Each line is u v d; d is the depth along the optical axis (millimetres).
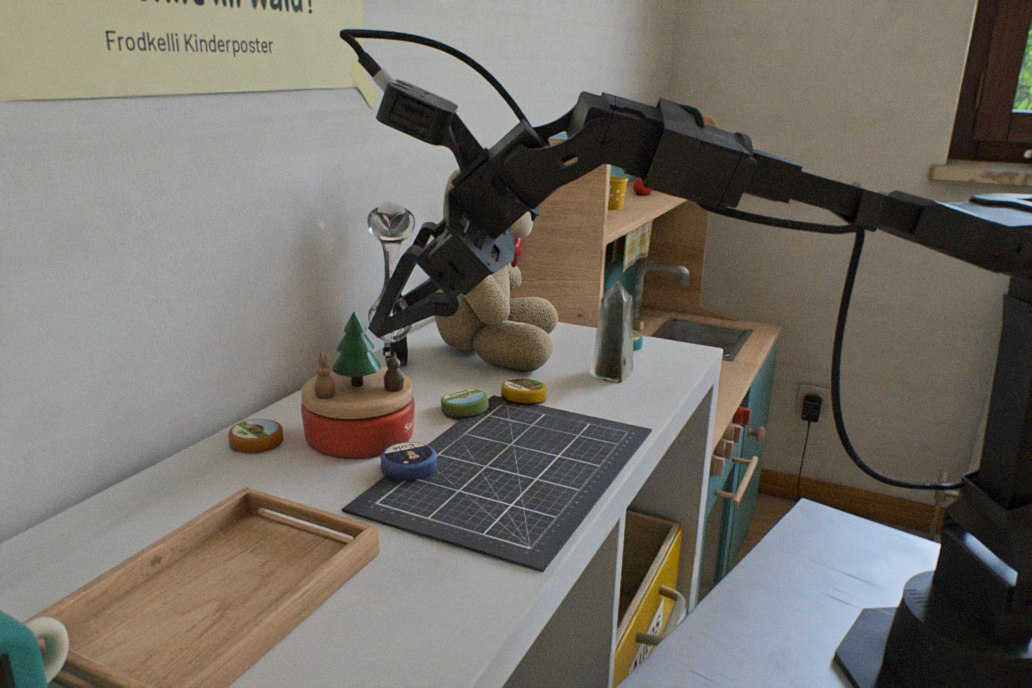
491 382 943
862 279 2000
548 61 1402
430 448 743
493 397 893
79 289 665
